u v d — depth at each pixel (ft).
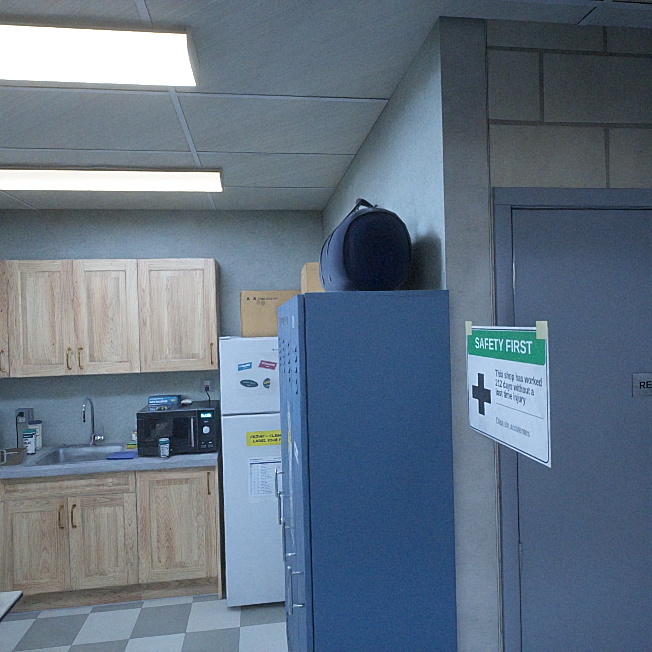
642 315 4.885
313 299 4.333
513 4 4.437
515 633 4.674
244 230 12.241
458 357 4.623
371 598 4.424
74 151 7.855
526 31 4.692
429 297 4.477
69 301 10.665
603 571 4.847
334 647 4.381
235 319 12.227
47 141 7.390
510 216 4.645
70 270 10.663
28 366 10.563
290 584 4.430
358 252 4.661
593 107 4.793
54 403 11.669
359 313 4.390
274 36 4.831
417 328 4.464
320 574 4.360
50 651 8.823
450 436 4.514
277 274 12.359
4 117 6.515
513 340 3.412
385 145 6.522
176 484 10.208
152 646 8.885
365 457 4.407
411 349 4.457
